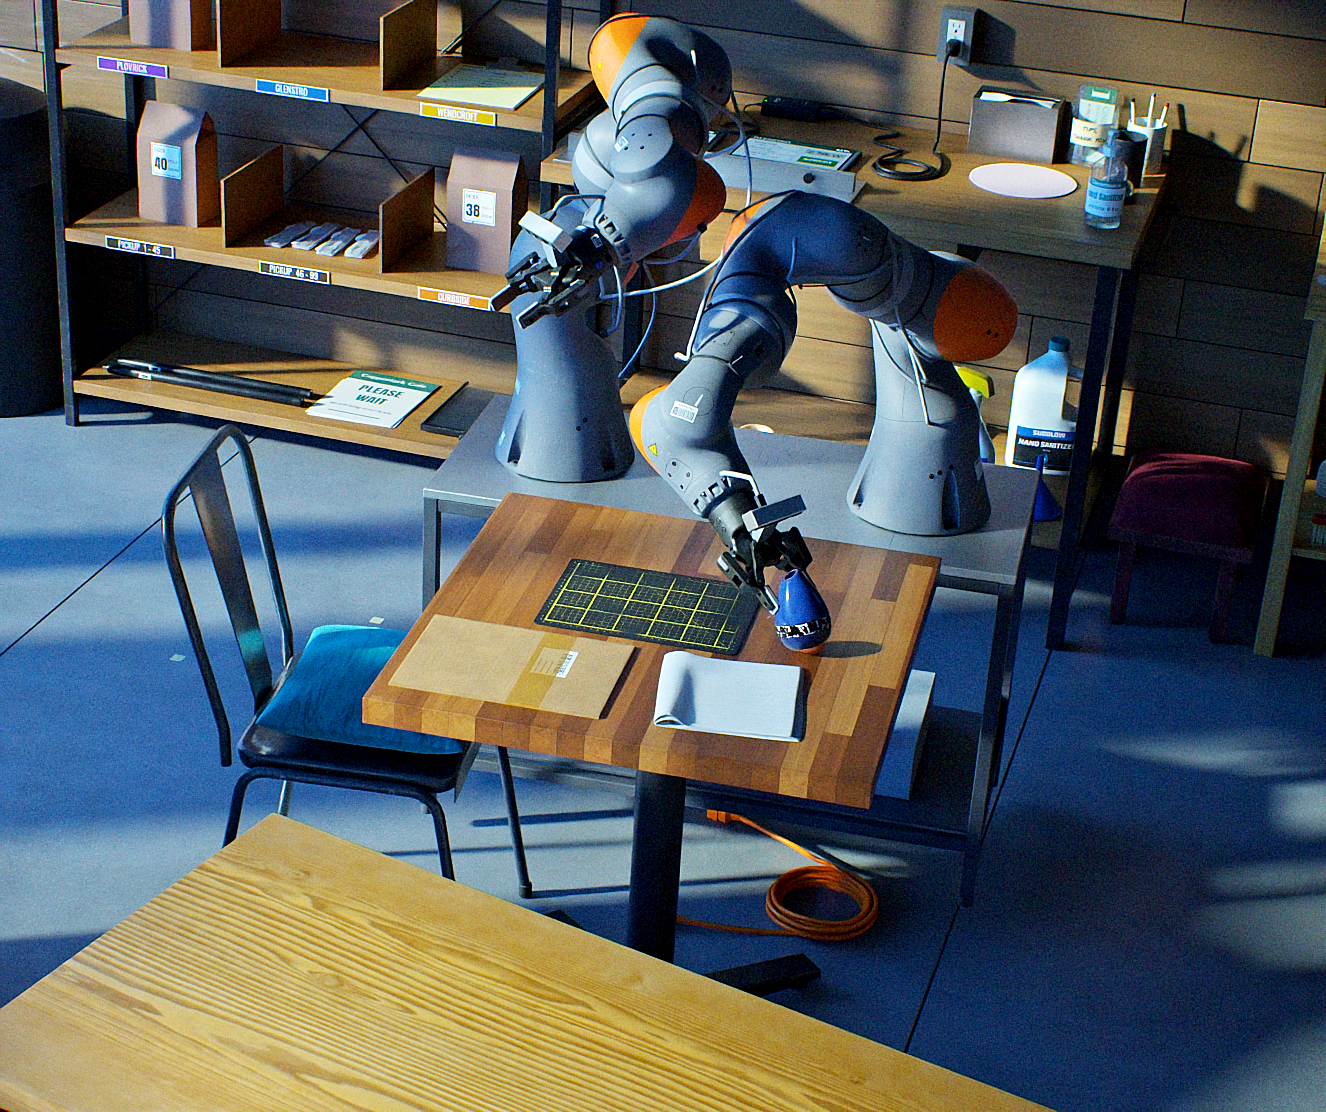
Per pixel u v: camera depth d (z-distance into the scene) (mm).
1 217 5749
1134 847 4529
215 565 3811
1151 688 5066
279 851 2622
